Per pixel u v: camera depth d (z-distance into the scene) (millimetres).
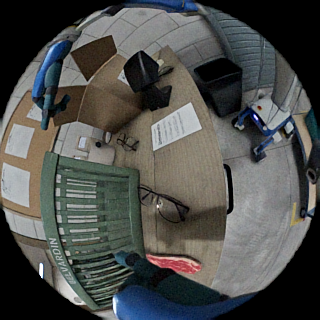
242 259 378
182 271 103
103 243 124
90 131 580
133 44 354
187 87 187
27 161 182
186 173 161
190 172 156
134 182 221
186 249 126
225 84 453
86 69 120
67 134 437
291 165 278
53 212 74
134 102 276
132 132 313
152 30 237
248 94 606
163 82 257
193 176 151
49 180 82
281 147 378
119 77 230
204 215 125
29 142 192
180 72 213
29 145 194
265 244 279
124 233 242
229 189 172
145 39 321
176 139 186
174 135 191
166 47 349
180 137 180
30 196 170
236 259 424
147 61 137
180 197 159
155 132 231
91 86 163
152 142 233
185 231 138
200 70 564
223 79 406
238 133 718
